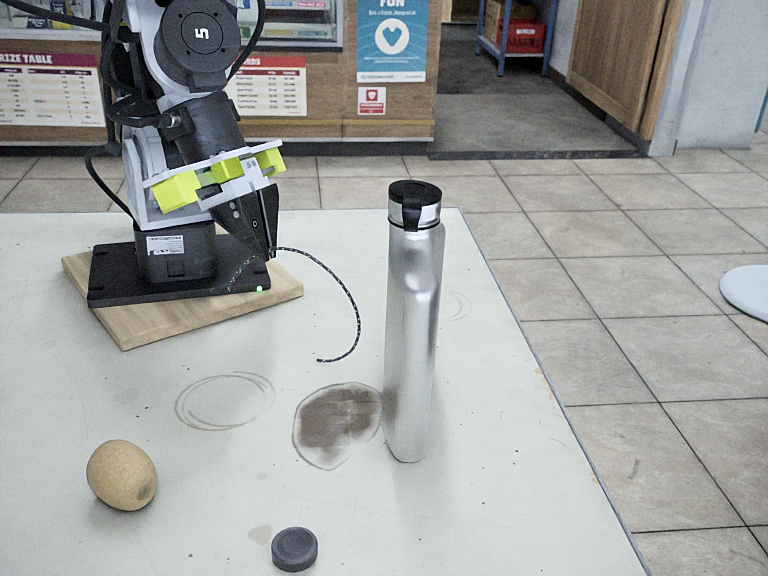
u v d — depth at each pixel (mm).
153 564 478
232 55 535
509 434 601
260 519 513
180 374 656
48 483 537
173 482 541
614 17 3709
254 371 664
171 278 752
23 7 568
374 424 606
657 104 3396
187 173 554
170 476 547
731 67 3446
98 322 726
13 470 548
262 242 620
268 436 588
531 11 4954
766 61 3452
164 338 704
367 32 3092
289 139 3281
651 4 3331
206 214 746
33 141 3157
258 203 615
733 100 3528
